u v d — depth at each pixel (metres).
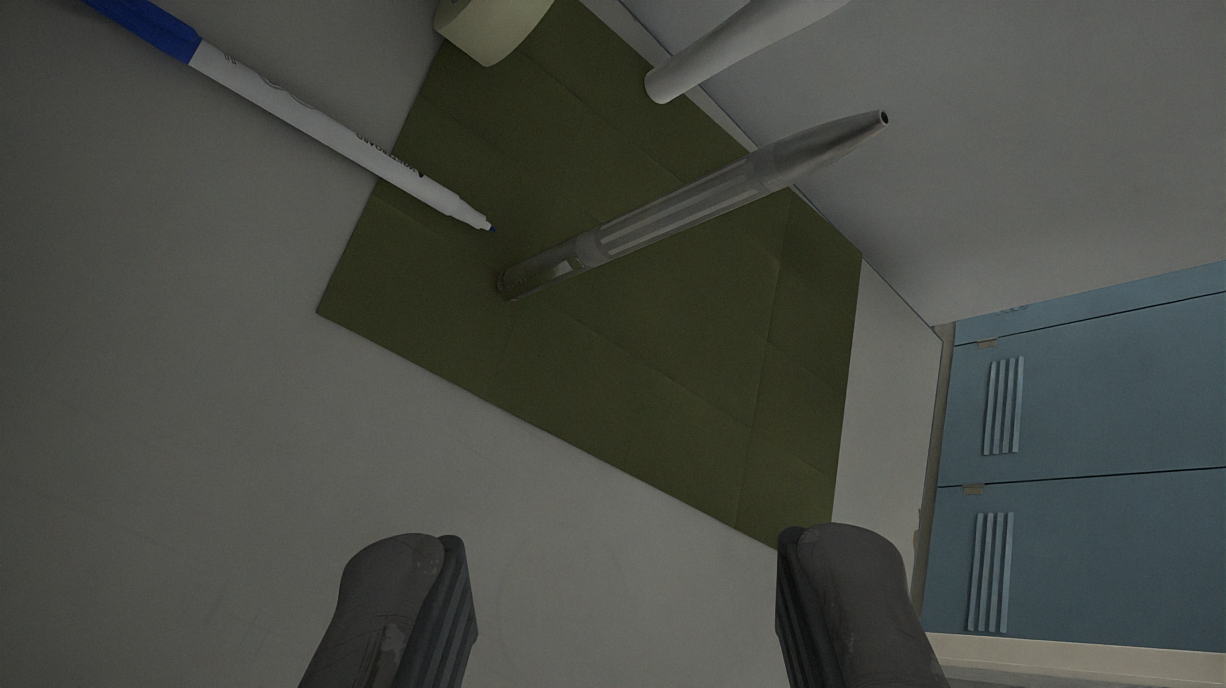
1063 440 1.741
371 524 0.225
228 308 0.213
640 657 0.276
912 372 0.433
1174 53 0.320
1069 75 0.341
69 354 0.188
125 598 0.185
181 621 0.191
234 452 0.206
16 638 0.171
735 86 0.400
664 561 0.292
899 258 0.464
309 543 0.213
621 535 0.282
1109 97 0.343
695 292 0.332
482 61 0.265
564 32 0.315
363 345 0.235
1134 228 0.395
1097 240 0.409
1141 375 1.699
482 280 0.266
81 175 0.197
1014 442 1.817
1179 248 0.397
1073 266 0.428
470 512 0.246
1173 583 1.442
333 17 0.251
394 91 0.260
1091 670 1.216
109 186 0.201
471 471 0.249
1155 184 0.371
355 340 0.234
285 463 0.214
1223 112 0.333
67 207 0.194
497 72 0.288
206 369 0.206
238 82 0.220
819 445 0.365
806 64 0.376
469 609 0.098
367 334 0.236
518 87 0.293
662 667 0.281
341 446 0.224
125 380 0.194
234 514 0.203
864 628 0.080
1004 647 1.324
